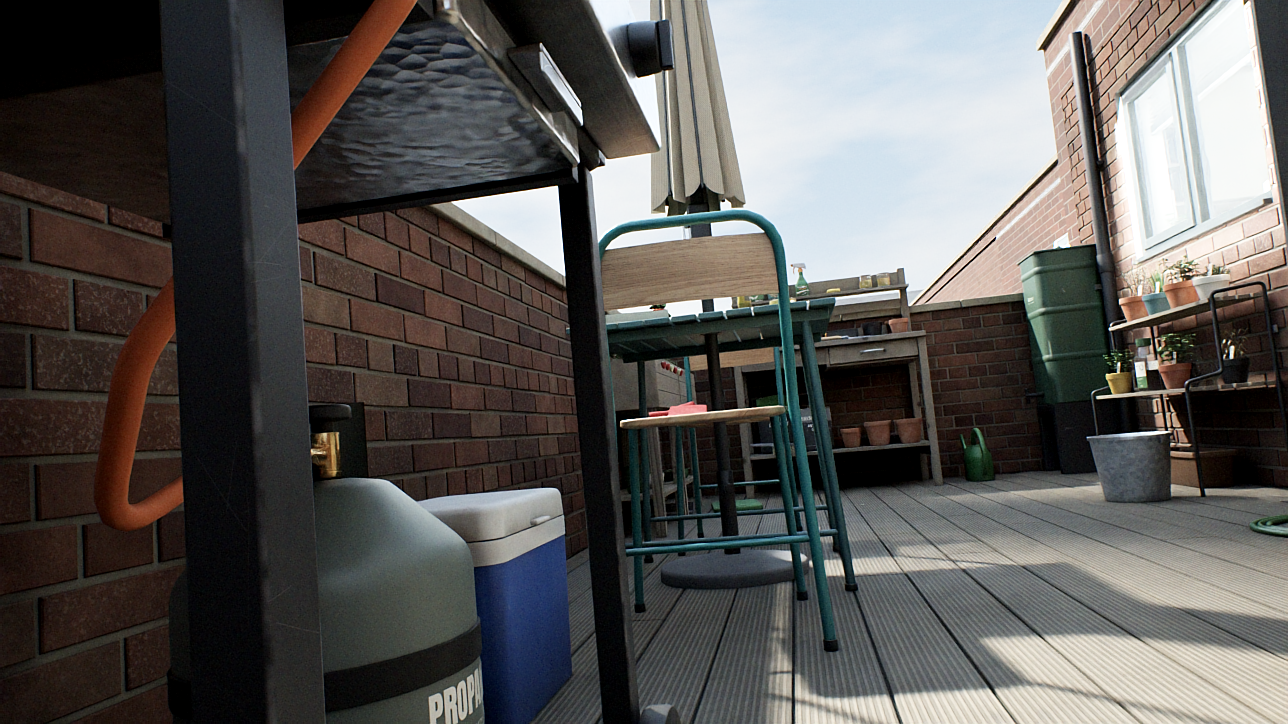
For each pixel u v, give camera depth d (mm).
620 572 801
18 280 951
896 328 4810
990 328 5076
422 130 595
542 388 2894
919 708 1157
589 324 822
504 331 2562
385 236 1854
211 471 284
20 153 576
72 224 1030
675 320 2082
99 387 1044
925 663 1361
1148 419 4327
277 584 283
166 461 1140
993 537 2605
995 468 5020
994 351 5068
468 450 2182
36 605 937
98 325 1052
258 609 278
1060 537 2494
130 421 395
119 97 506
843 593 1964
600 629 800
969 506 3482
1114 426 4565
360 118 565
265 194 300
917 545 2577
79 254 1037
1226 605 1563
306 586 299
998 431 5030
